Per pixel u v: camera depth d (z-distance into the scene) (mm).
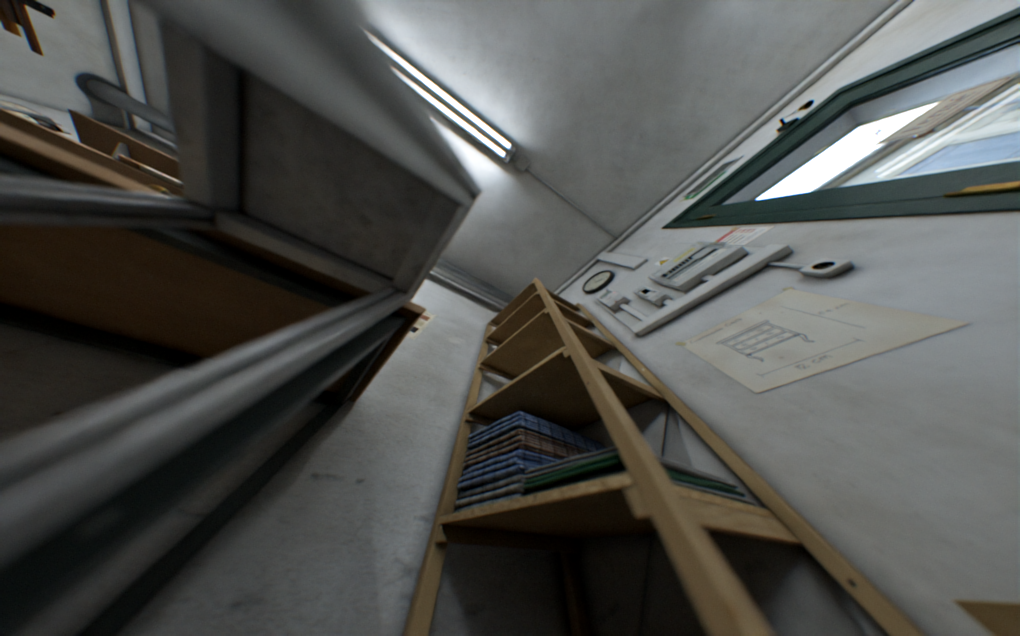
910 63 848
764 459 486
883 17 1094
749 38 1182
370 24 66
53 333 461
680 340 834
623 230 1847
